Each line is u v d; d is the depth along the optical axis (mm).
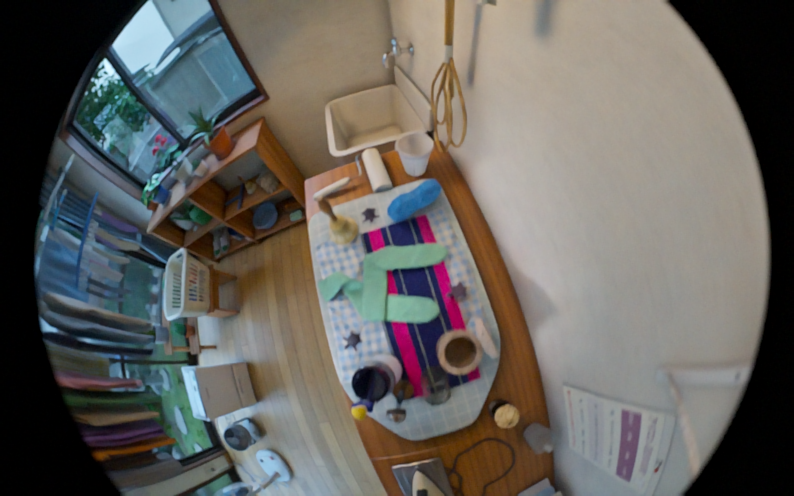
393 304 460
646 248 123
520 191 357
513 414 338
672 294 88
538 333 413
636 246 138
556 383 345
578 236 240
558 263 304
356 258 515
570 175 219
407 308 457
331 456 938
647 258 124
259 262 1404
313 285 1316
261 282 1353
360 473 888
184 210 1011
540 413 378
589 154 171
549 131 221
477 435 383
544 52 143
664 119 51
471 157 505
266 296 1317
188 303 807
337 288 468
